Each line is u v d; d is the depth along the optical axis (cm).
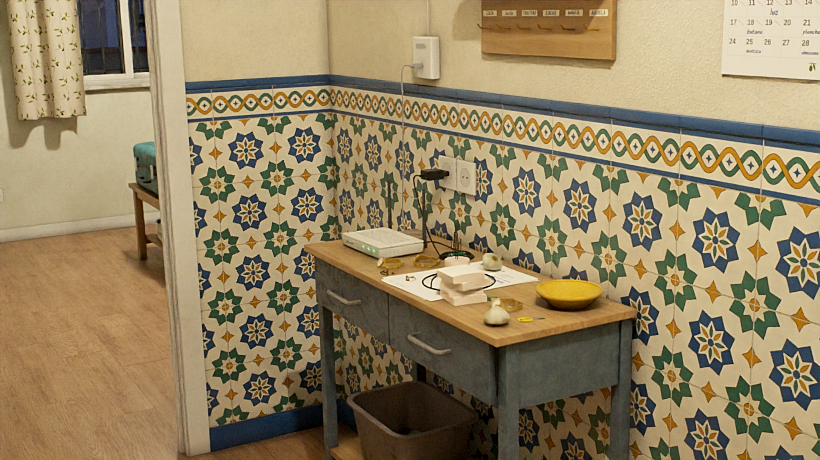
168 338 443.6
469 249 258.4
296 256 332.3
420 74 268.7
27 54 605.8
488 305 210.2
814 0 160.4
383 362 317.6
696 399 195.9
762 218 175.7
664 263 199.0
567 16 213.6
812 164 165.1
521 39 229.1
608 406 220.3
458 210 265.7
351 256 253.8
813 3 160.6
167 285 316.2
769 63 169.7
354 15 305.1
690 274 193.0
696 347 194.1
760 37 170.7
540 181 231.9
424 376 289.8
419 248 254.2
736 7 174.5
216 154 312.5
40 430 348.9
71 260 586.7
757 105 173.7
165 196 309.5
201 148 309.8
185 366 319.0
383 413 278.7
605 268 215.3
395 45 284.9
